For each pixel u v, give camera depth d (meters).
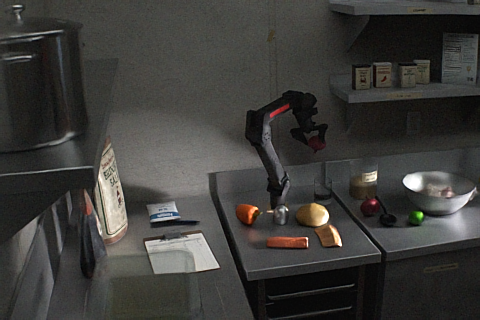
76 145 0.940
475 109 2.539
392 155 2.635
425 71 2.409
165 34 2.277
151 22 2.251
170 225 2.222
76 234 2.159
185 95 2.373
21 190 0.822
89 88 1.424
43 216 1.790
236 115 2.443
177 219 2.275
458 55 2.393
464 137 2.695
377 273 2.051
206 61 2.345
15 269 1.393
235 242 2.073
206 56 2.338
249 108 2.444
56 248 1.933
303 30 2.380
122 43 2.255
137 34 2.255
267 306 2.108
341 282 2.063
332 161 2.582
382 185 2.548
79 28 0.956
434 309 2.089
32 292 1.485
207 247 2.025
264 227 2.180
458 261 2.038
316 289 2.026
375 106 2.552
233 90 2.406
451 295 2.085
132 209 2.383
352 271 2.330
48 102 0.915
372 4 2.189
